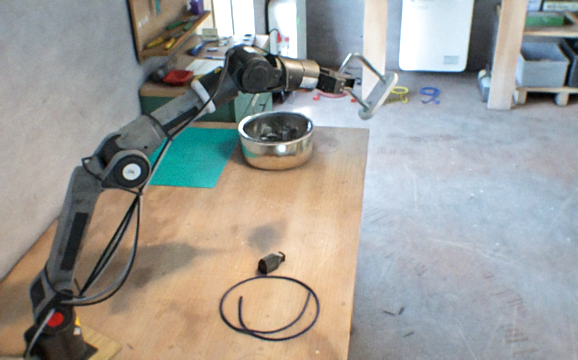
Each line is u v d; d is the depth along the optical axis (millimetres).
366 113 1166
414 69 4397
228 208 1516
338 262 1316
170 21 2161
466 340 2191
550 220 2829
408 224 2835
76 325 1054
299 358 1082
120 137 954
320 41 4606
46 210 1464
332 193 1564
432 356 2130
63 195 1539
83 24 1592
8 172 1309
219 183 1625
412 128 3723
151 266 1323
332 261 1320
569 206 2927
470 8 4124
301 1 4051
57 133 1494
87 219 965
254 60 967
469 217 2870
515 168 3260
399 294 2416
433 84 4338
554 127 3680
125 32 1849
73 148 1575
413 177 3209
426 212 2918
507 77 3808
